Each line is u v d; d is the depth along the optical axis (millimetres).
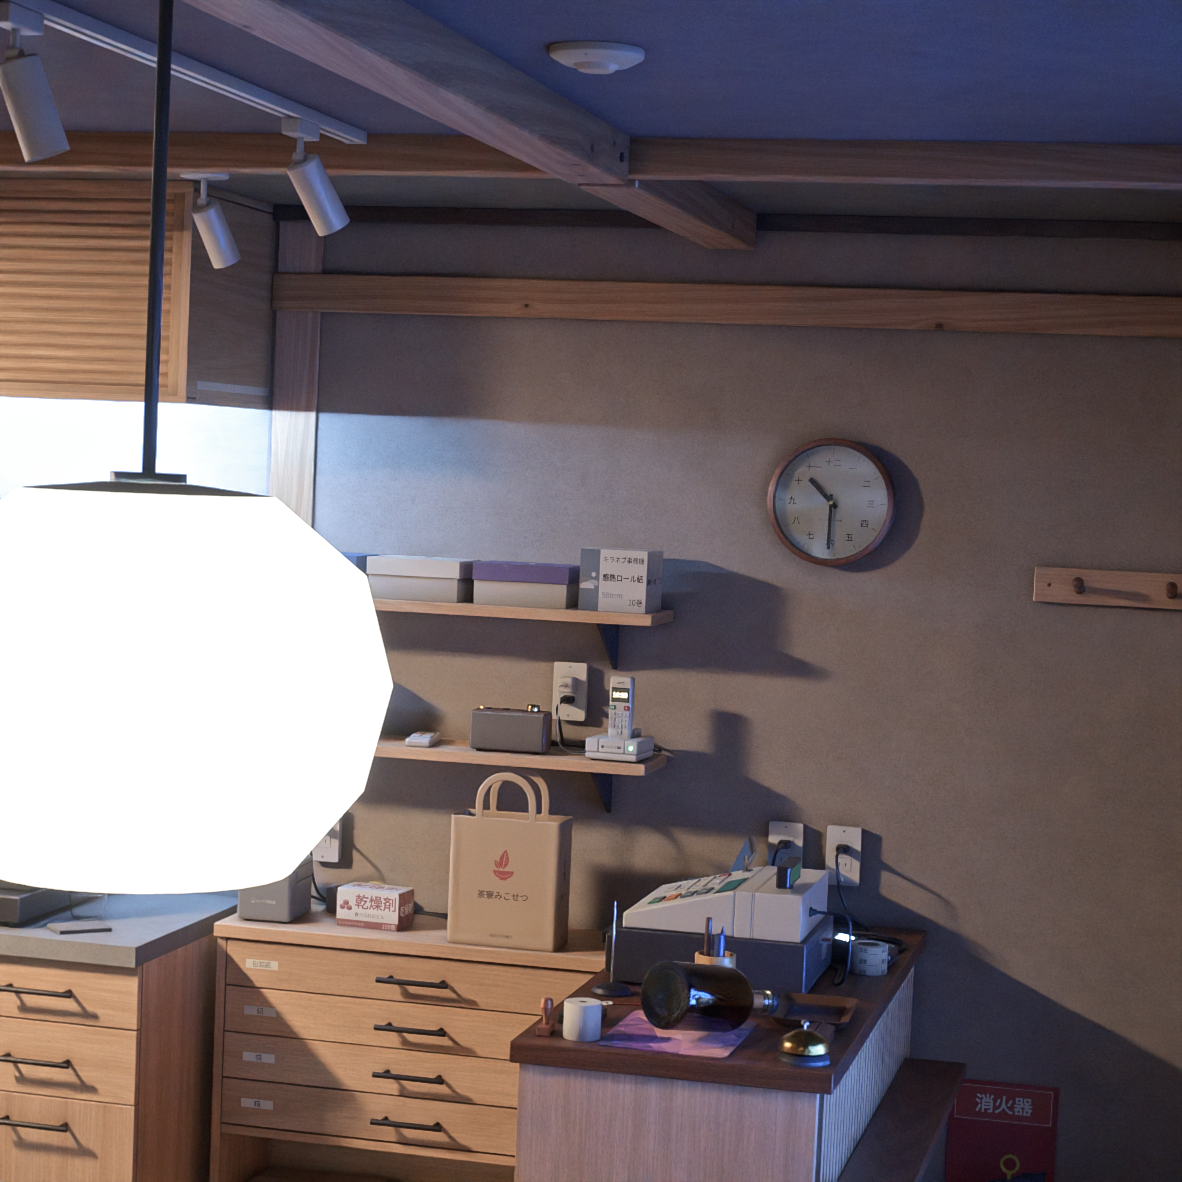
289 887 5200
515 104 3373
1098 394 5013
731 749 5222
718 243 5031
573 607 5179
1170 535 4991
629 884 5286
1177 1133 5034
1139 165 3836
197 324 5030
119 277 5056
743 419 5188
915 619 5119
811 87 3419
